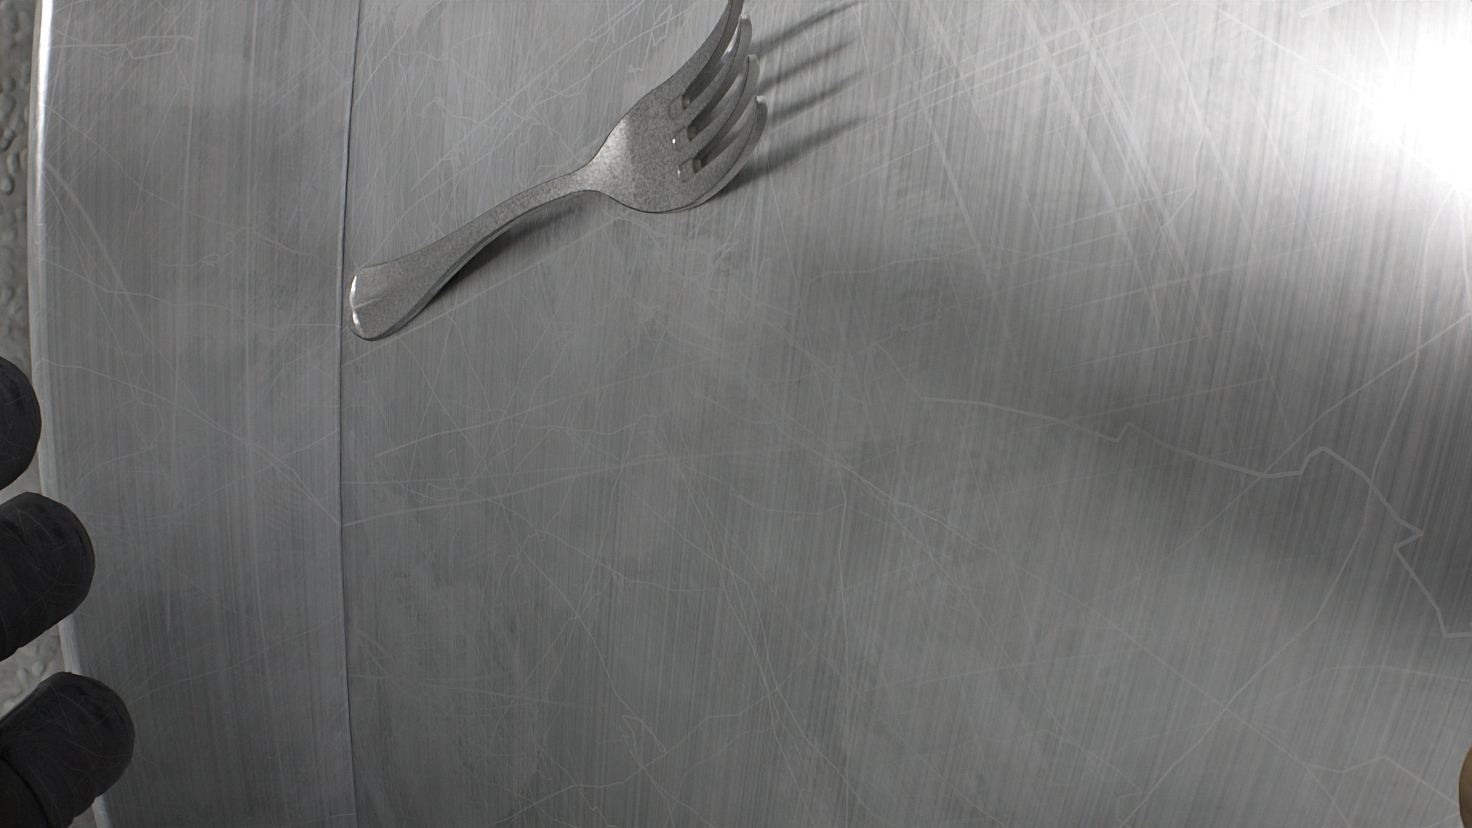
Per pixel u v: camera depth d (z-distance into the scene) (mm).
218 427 328
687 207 216
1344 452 132
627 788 257
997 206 168
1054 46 157
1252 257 139
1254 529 142
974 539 178
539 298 261
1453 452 121
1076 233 158
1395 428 126
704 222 217
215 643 343
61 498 296
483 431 287
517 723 292
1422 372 123
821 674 206
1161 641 154
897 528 189
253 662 354
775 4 197
